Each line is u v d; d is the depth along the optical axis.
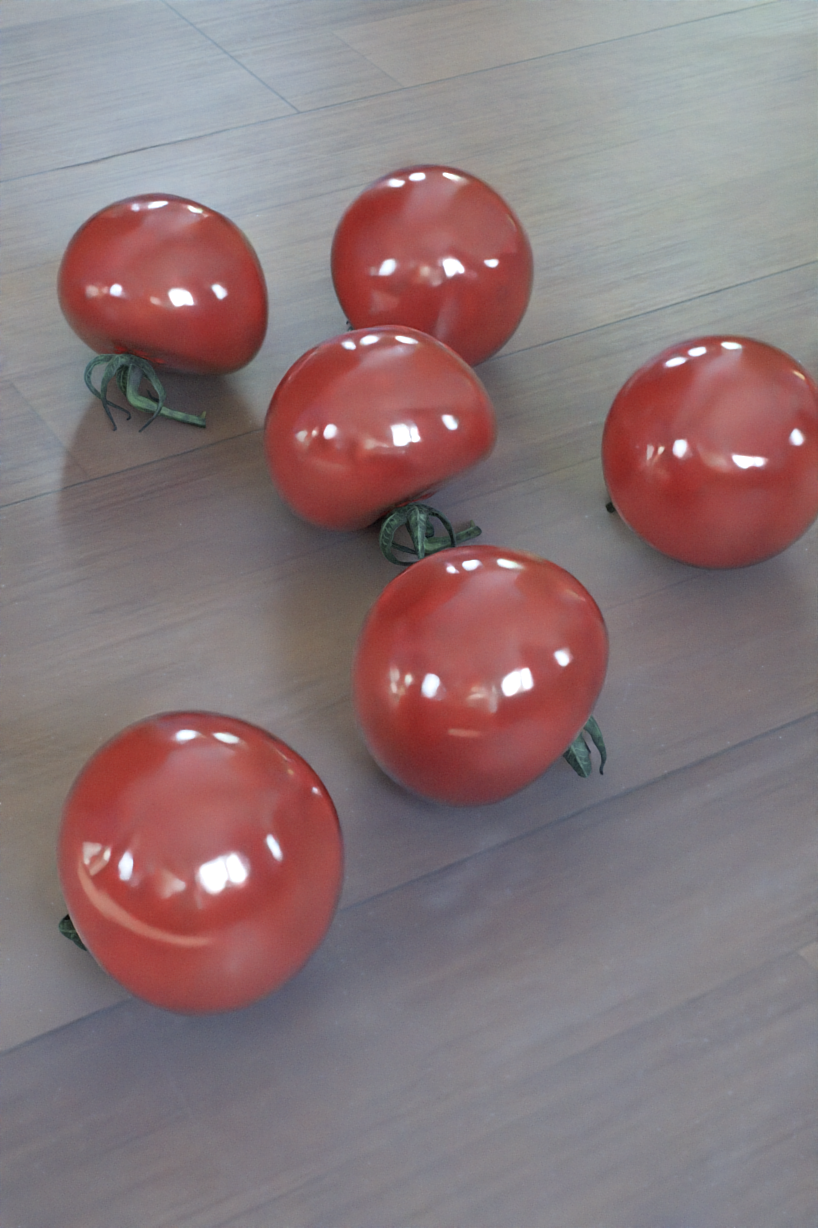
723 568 0.614
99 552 0.625
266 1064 0.478
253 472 0.660
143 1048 0.480
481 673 0.504
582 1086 0.476
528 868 0.529
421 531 0.606
